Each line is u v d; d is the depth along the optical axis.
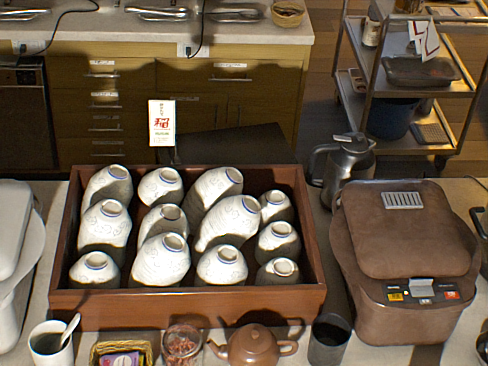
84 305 1.457
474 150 3.421
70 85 2.631
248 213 1.589
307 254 1.648
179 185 1.701
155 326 1.527
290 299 1.513
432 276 1.477
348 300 1.621
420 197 1.616
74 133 2.777
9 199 1.483
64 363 1.387
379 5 2.785
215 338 1.534
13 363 1.438
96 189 1.666
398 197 1.600
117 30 2.487
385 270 1.452
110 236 1.549
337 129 3.468
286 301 1.516
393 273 1.458
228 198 1.624
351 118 3.239
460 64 3.093
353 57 4.044
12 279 1.376
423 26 2.651
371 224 1.535
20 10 2.531
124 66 2.603
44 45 2.503
